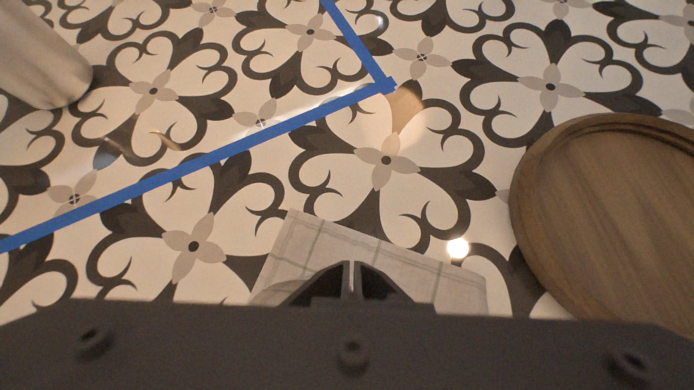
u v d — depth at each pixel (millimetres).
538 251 192
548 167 225
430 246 220
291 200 239
